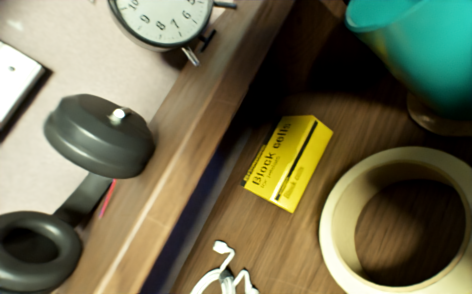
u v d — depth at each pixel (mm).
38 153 333
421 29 134
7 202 321
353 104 281
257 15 187
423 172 176
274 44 311
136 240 153
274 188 260
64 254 236
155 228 158
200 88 206
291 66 334
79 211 311
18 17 323
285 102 405
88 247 241
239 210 352
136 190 200
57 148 177
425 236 166
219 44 242
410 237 173
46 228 252
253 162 320
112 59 368
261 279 257
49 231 253
